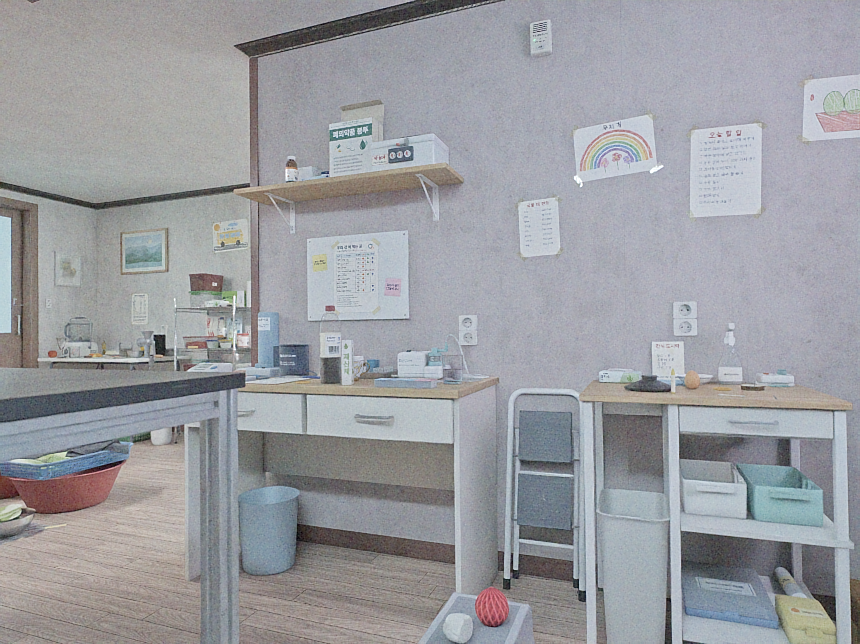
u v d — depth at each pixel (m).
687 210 1.860
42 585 2.003
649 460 1.895
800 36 1.747
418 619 1.735
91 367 5.429
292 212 2.425
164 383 0.826
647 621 1.492
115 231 5.413
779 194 1.763
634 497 1.734
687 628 1.456
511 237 2.077
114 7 2.193
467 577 1.704
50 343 5.056
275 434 2.406
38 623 1.738
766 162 1.777
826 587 1.708
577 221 1.990
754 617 1.497
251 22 2.310
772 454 1.764
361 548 2.292
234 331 4.371
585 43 1.985
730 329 1.733
